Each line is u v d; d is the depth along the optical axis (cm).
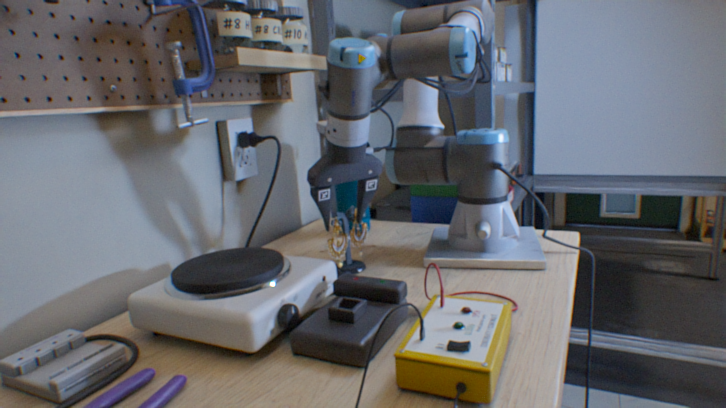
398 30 85.0
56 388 47.9
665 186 163.6
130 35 67.9
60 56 59.6
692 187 160.3
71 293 64.3
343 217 78.8
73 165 63.9
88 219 66.1
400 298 59.5
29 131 58.8
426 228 103.9
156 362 55.2
